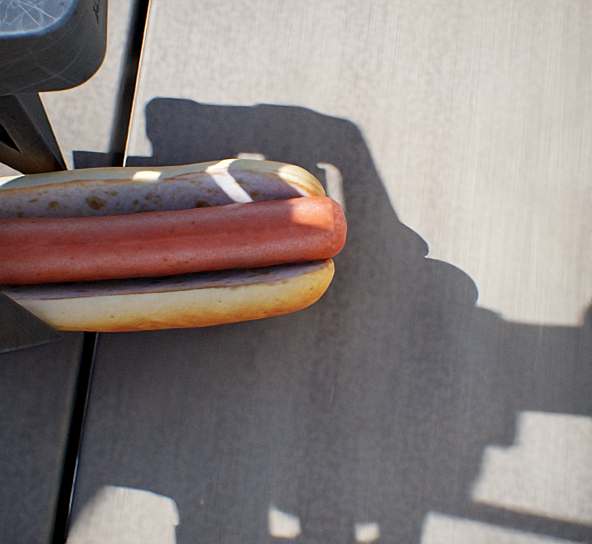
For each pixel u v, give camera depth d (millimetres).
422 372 525
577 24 563
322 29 560
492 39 561
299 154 546
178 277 514
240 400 520
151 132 547
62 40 351
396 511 511
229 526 508
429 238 539
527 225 541
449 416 521
